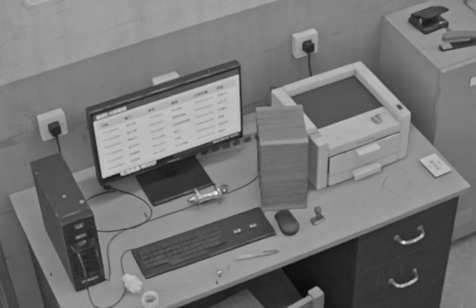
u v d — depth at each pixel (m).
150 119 3.187
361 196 3.350
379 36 3.740
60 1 3.026
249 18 3.405
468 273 4.064
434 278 3.675
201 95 3.223
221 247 3.181
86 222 2.908
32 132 3.283
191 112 3.248
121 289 3.082
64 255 3.030
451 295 3.983
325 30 3.598
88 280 3.062
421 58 3.520
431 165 3.429
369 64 3.808
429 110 3.588
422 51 3.511
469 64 3.461
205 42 3.383
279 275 4.090
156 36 3.275
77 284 3.051
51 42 3.102
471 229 4.112
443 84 3.463
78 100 3.290
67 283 3.103
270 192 3.250
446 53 3.500
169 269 3.122
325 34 3.610
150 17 3.217
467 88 3.536
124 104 3.103
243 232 3.226
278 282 4.063
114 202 3.359
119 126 3.147
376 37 3.736
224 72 3.208
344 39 3.668
